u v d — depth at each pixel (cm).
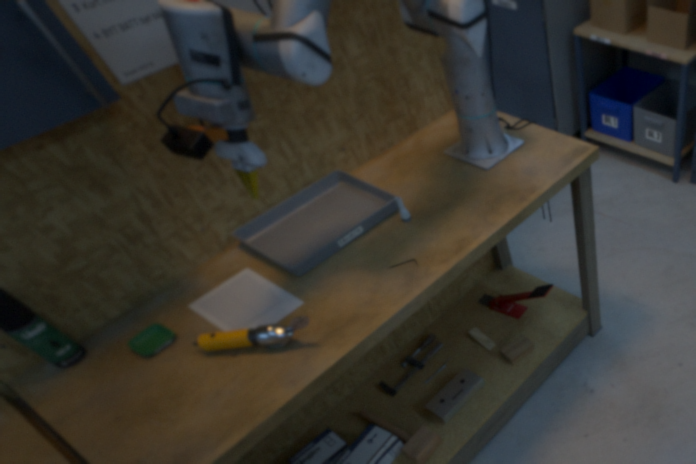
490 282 234.8
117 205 116.8
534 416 212.4
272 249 139.0
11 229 104.5
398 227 144.2
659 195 297.2
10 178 101.3
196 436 106.1
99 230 116.1
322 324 123.6
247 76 126.4
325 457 176.4
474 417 193.4
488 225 144.2
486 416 193.6
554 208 291.4
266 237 141.9
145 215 121.9
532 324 219.9
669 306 247.0
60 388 113.5
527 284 233.8
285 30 96.0
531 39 272.7
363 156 161.1
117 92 108.5
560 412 213.3
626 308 246.6
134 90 110.6
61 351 113.7
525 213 150.3
